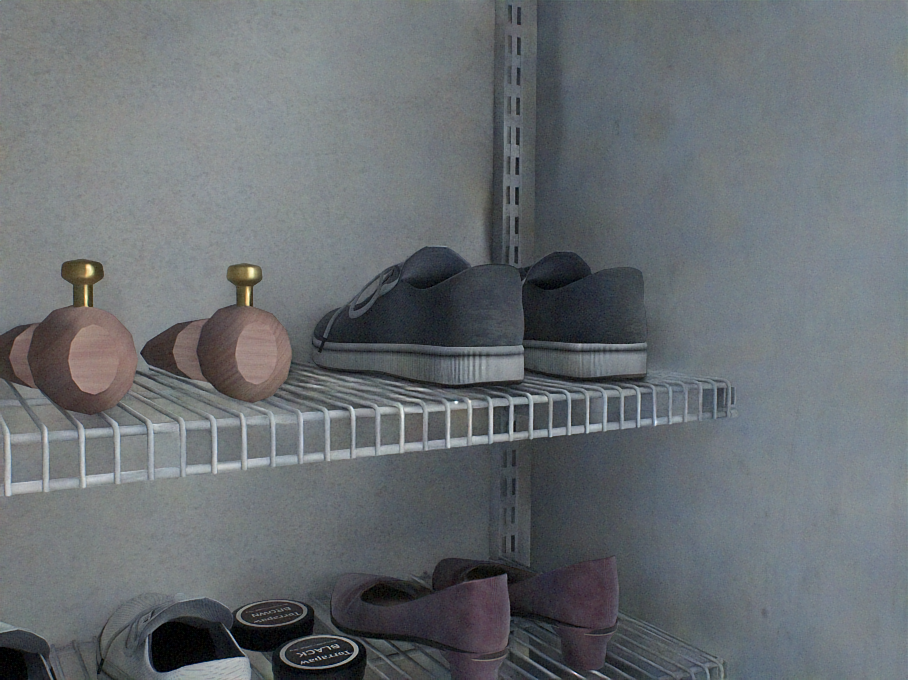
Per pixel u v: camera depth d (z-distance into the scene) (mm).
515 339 564
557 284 718
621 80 822
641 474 811
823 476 644
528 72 932
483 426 924
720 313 725
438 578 790
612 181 836
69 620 710
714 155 726
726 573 726
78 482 404
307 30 794
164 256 736
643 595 812
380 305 643
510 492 924
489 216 914
